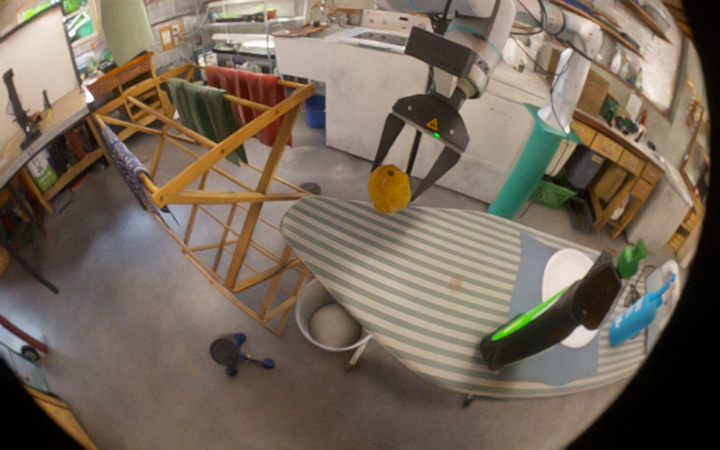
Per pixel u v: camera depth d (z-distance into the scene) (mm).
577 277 247
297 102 471
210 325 895
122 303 860
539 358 161
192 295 1012
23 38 565
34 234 791
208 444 342
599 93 751
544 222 1280
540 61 1336
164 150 2013
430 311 284
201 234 1337
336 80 1627
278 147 496
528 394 116
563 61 508
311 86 496
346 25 2031
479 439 286
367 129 1716
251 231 483
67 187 1508
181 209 1481
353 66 1501
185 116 639
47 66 887
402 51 1269
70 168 1410
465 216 421
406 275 338
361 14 1781
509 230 380
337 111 1769
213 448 329
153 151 2001
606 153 816
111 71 1554
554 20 438
